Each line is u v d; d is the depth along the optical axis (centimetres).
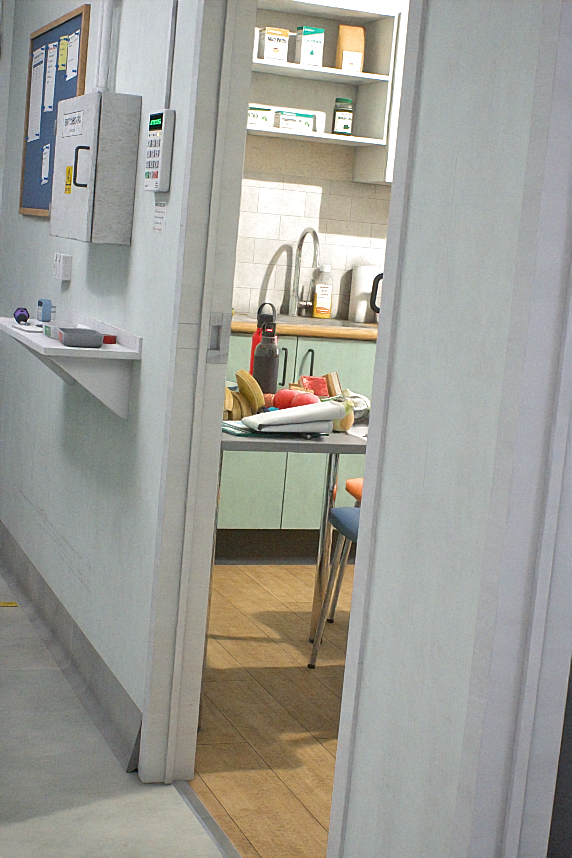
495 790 173.3
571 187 163.7
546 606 170.3
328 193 566.7
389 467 200.3
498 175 173.7
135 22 345.1
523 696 171.5
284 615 459.3
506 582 169.1
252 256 559.6
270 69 534.4
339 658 417.8
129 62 349.2
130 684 327.9
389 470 200.3
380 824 198.9
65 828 285.3
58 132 372.4
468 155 181.2
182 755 314.4
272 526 518.7
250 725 354.7
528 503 168.4
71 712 352.4
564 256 164.8
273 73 547.3
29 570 445.7
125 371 336.2
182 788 310.5
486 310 175.5
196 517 306.6
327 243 569.9
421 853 186.8
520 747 172.3
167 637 308.6
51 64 436.3
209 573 309.8
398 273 198.7
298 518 521.8
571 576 172.2
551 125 161.5
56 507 411.7
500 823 174.4
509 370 168.1
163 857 276.3
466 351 180.0
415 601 191.2
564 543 171.1
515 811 173.6
